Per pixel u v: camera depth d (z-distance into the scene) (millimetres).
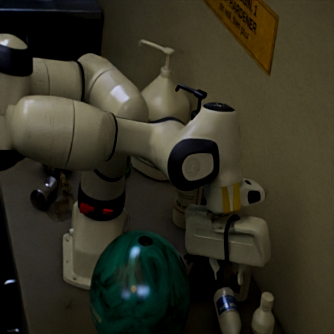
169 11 2366
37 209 1905
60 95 1521
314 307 1561
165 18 2405
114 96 1576
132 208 1975
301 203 1597
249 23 1800
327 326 1514
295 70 1600
